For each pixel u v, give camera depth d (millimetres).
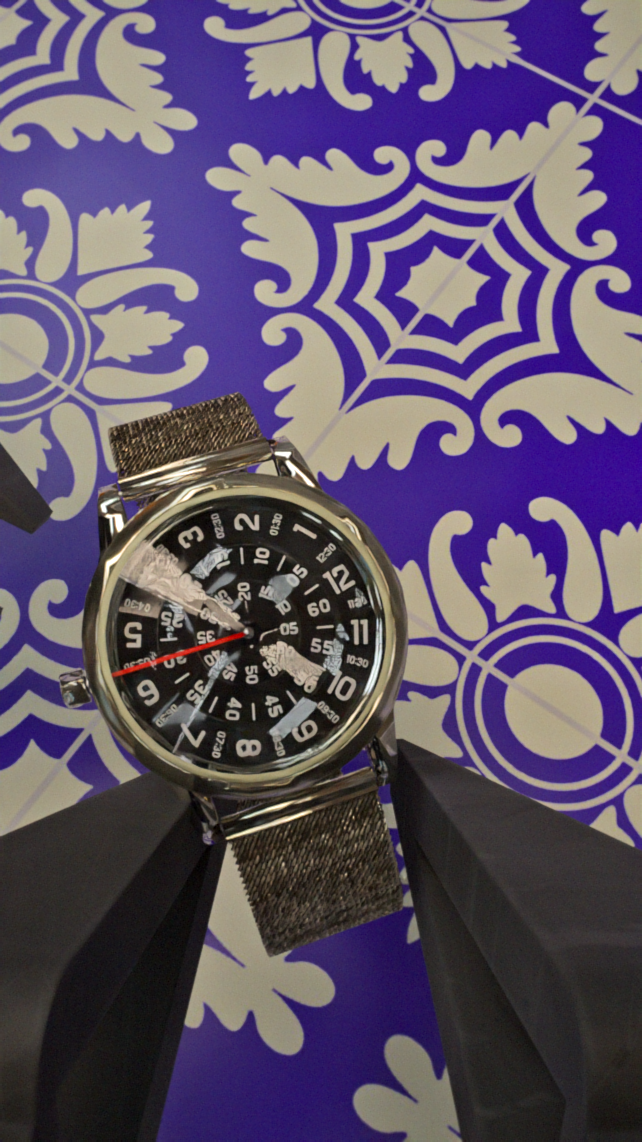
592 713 218
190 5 300
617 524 235
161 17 298
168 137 280
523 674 221
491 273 262
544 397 248
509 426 245
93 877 86
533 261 264
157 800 109
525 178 274
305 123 282
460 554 232
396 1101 189
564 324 256
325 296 259
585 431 244
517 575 230
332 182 274
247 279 261
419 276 262
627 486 239
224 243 266
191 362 252
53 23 297
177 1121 188
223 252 265
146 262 263
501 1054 101
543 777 212
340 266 263
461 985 108
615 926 76
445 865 107
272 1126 188
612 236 267
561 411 246
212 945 200
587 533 234
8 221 269
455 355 252
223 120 282
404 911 202
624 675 221
